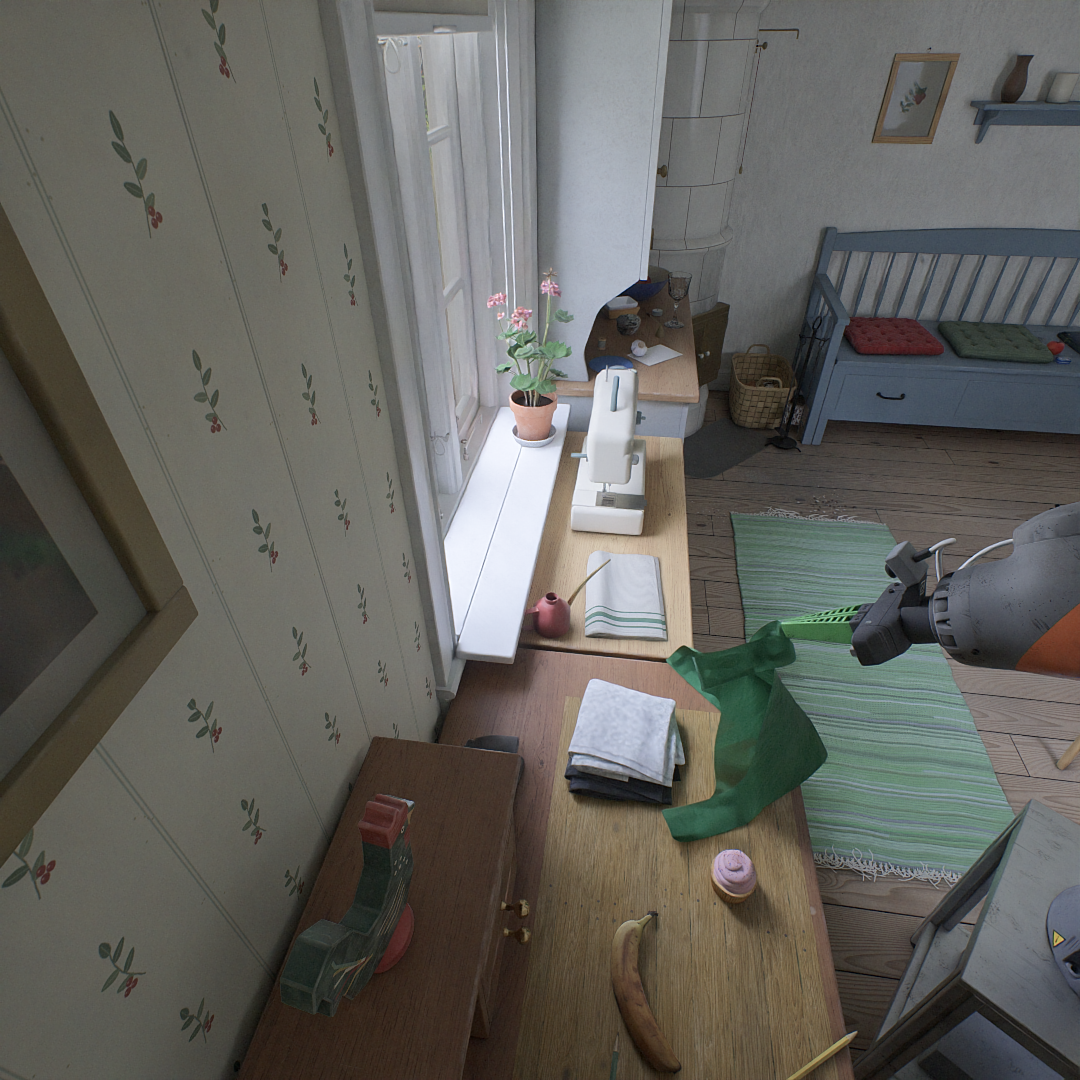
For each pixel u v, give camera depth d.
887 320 3.246
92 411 0.330
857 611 0.737
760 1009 0.787
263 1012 0.559
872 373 3.027
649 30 1.390
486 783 0.726
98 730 0.351
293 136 0.525
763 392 3.268
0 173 0.290
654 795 0.989
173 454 0.416
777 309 3.479
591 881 0.906
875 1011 1.410
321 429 0.616
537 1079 0.737
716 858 0.893
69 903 0.363
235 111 0.449
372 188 0.648
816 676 2.126
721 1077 0.737
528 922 0.866
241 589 0.505
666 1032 0.770
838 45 2.768
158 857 0.434
